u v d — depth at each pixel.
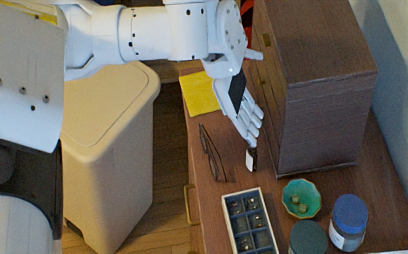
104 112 1.980
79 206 2.164
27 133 0.550
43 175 0.648
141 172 2.244
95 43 1.080
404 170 1.403
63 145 1.910
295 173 1.398
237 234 1.297
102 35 1.079
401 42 1.362
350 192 1.381
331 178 1.403
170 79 2.524
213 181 1.398
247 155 1.395
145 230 2.370
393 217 1.344
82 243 2.339
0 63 0.554
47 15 0.843
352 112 1.314
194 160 1.432
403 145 1.396
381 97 1.495
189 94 1.548
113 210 2.164
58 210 0.678
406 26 1.332
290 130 1.310
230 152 1.446
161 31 1.055
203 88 1.560
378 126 1.529
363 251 1.295
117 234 2.271
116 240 2.283
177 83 2.824
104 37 1.074
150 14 1.061
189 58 1.046
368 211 1.352
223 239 1.310
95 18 1.078
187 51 1.044
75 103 2.002
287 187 1.367
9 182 0.611
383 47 1.459
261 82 1.416
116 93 2.028
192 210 1.792
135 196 2.279
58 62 0.595
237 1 2.333
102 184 2.023
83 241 2.344
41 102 0.555
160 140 2.629
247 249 1.288
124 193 2.188
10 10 0.599
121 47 1.077
